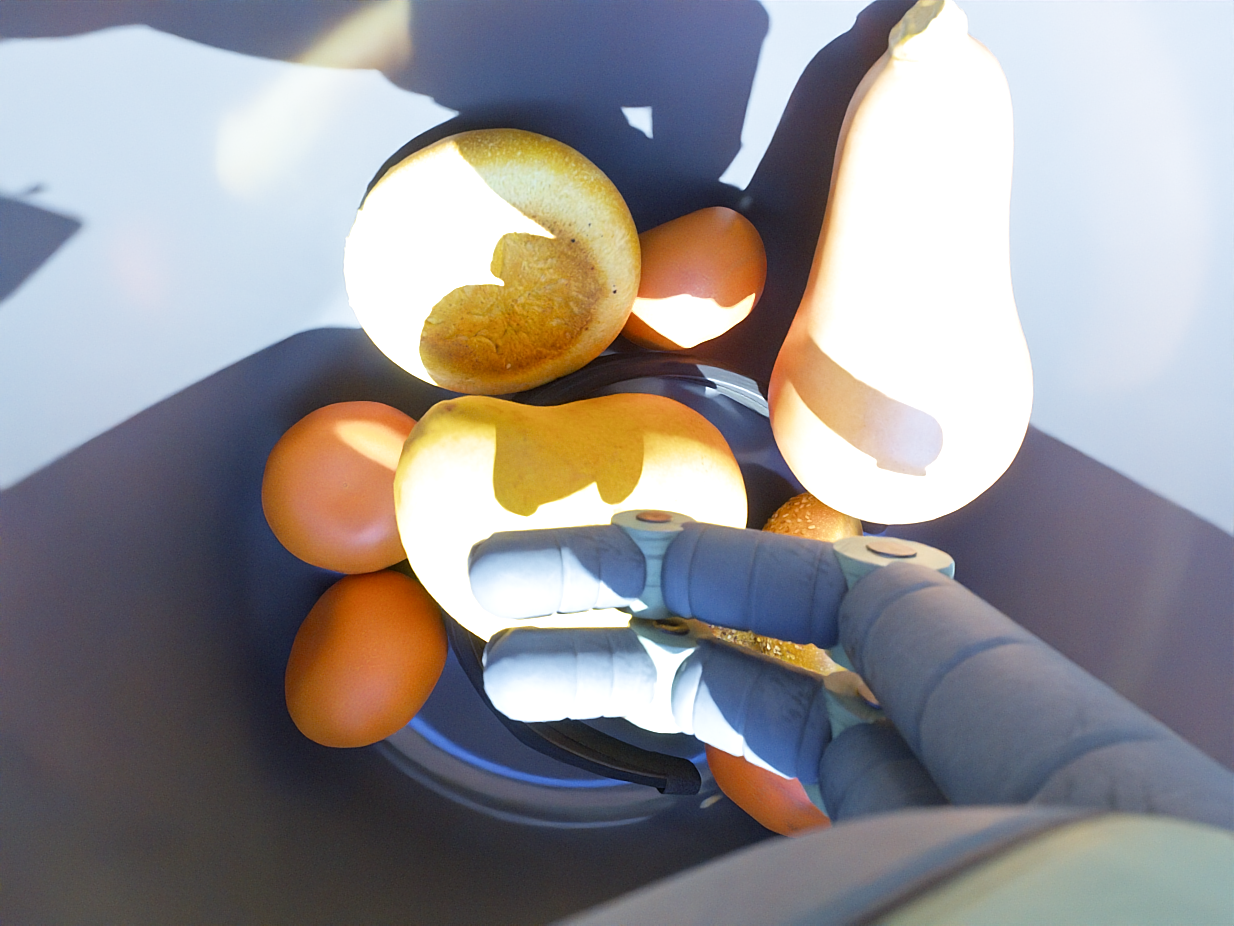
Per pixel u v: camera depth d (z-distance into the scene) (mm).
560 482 132
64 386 125
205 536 186
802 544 95
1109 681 179
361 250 152
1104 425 172
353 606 183
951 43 111
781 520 206
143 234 122
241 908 164
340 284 196
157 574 167
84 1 85
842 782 78
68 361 123
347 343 212
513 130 148
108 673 151
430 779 236
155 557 166
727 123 171
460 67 137
